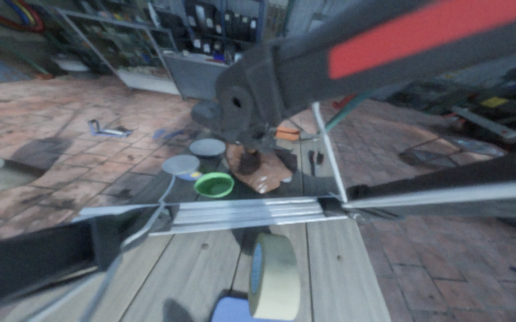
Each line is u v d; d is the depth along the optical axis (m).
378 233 0.941
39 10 1.659
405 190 0.138
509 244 1.034
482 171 0.095
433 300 0.708
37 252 0.076
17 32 1.662
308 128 2.020
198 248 0.237
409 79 0.057
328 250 0.267
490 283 0.811
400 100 4.041
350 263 0.255
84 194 0.842
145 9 2.612
